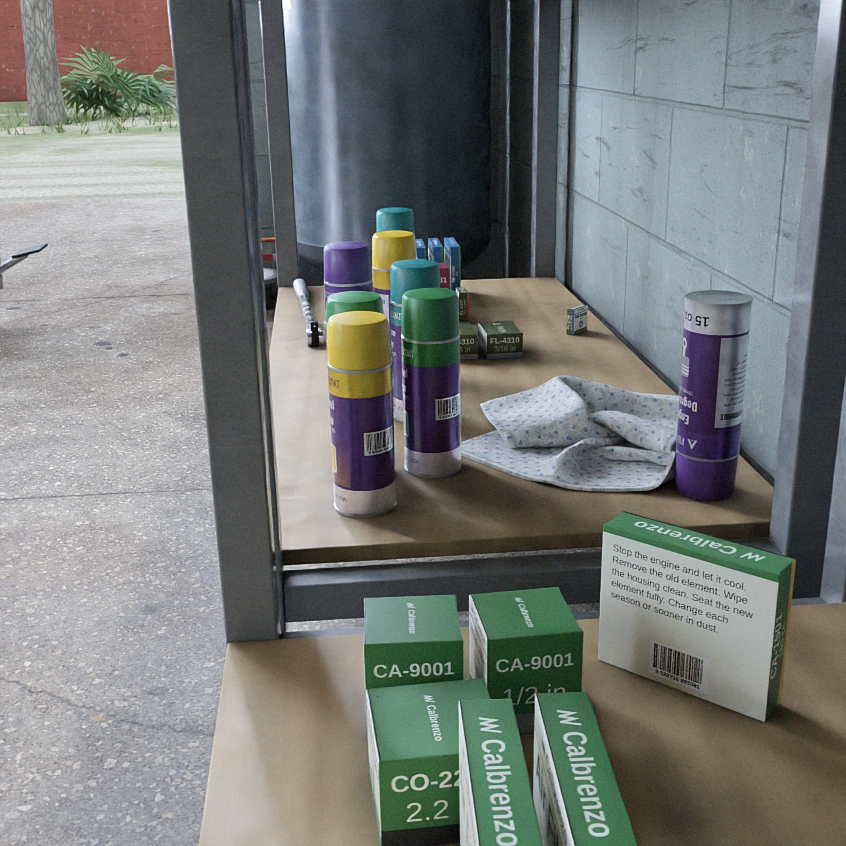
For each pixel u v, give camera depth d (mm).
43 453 1993
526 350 1745
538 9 2116
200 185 787
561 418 1315
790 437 1048
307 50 2447
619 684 837
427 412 1215
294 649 895
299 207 2616
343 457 1125
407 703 704
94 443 2038
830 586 978
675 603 806
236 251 805
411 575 1054
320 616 1051
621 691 828
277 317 1992
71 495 1802
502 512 1147
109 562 1564
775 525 1094
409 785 655
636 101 1742
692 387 1127
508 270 3037
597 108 1986
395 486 1165
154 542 1624
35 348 2699
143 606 1438
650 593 819
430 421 1219
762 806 701
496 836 506
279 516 1037
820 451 1039
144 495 1796
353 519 1137
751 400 1327
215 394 840
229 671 865
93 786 1089
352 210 2514
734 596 773
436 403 1212
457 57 2450
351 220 2523
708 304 1089
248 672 863
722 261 1400
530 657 758
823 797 708
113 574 1528
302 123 2522
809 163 978
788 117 1183
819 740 765
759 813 695
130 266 3699
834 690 823
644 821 690
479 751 567
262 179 3068
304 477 1251
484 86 2558
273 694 833
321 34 2410
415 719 687
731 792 715
